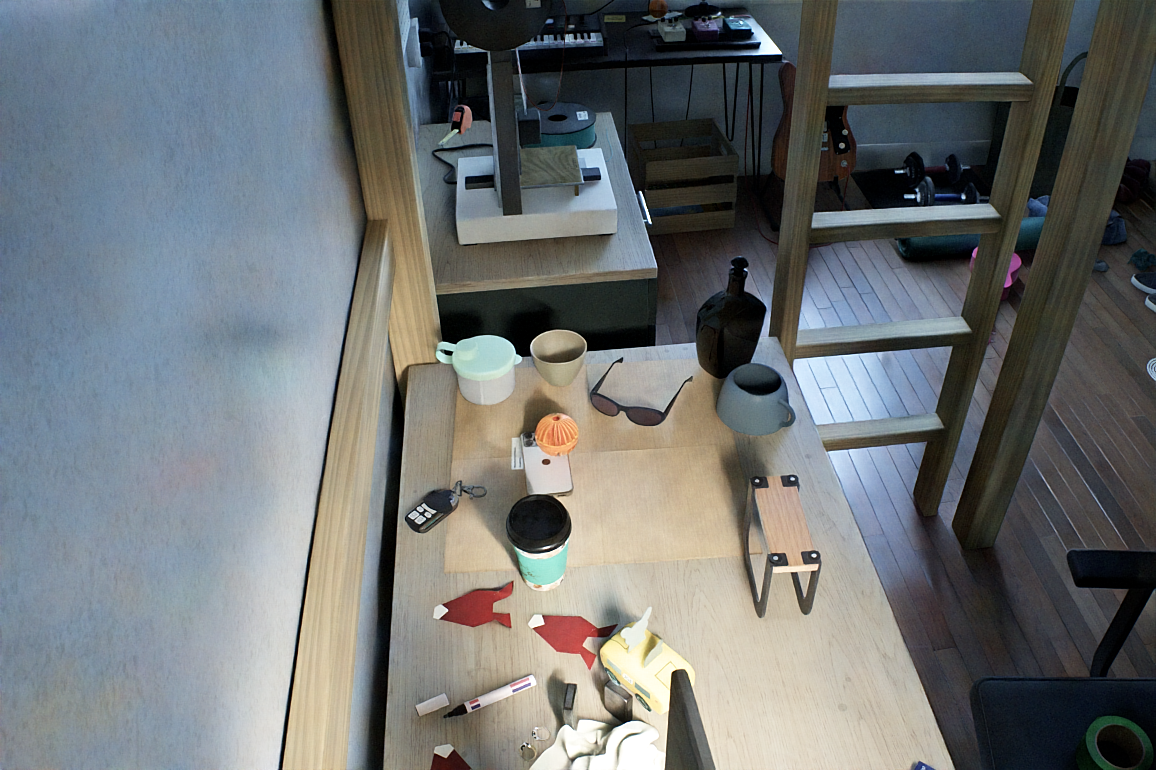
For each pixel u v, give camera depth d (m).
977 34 3.619
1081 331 3.015
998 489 2.165
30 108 0.458
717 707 1.166
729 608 1.288
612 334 1.993
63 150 0.496
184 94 0.705
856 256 3.394
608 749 1.079
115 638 0.514
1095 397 2.748
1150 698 1.430
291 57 1.084
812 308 3.139
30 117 0.458
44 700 0.424
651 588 1.319
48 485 0.456
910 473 2.520
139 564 0.560
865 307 3.139
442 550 1.380
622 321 1.975
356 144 1.468
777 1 3.455
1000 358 2.908
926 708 1.151
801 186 1.750
